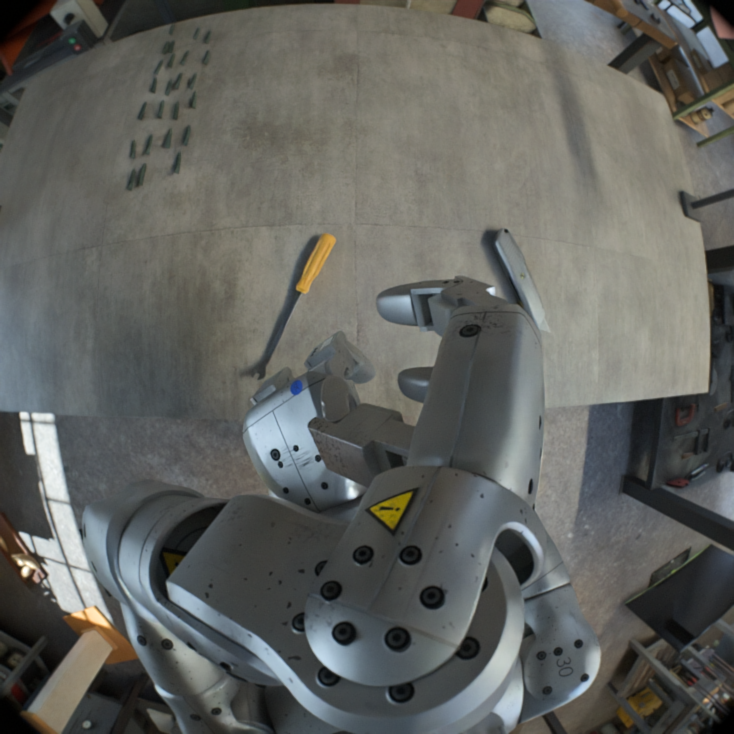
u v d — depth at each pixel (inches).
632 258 19.93
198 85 16.09
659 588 57.82
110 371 17.00
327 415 6.12
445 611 2.20
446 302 6.62
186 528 4.38
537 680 7.33
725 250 32.01
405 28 17.09
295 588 2.86
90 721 31.04
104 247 16.38
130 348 17.06
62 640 46.91
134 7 28.13
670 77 46.14
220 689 6.36
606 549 58.06
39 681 37.12
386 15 16.84
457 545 2.67
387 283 18.33
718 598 43.68
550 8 48.25
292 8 16.09
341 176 17.63
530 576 3.34
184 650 6.19
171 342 17.33
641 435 56.67
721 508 63.73
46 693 24.36
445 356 4.71
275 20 16.09
